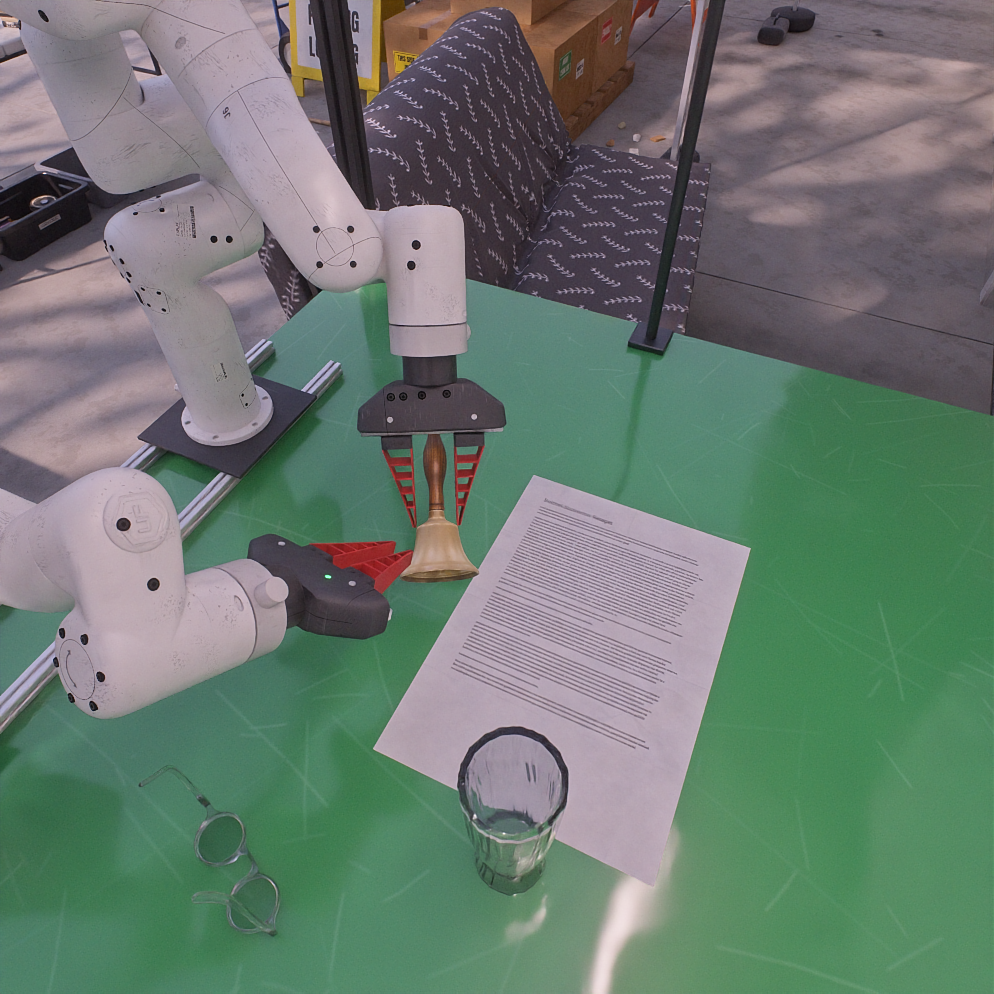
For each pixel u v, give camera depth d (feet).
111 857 2.155
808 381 3.607
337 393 3.559
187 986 1.941
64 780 2.307
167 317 2.727
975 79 14.069
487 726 2.420
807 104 13.269
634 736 2.396
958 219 10.421
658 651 2.605
